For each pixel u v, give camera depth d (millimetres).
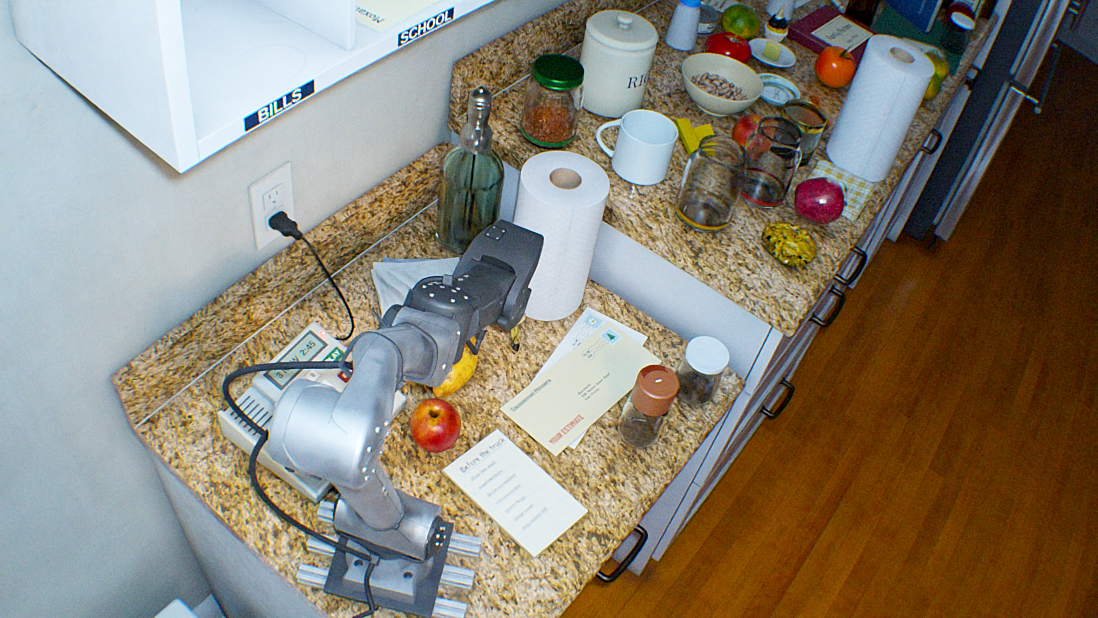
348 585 995
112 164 884
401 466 1154
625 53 1358
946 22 1949
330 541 928
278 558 1039
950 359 2466
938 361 2454
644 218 1303
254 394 1140
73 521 1135
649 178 1341
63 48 614
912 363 2434
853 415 2280
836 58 1584
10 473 972
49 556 1119
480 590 1052
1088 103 3840
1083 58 4235
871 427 2260
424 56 1270
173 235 1034
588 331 1347
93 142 843
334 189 1275
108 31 543
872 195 1427
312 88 654
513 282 1036
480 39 1366
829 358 2405
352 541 1029
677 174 1383
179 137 564
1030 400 2399
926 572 1975
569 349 1319
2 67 688
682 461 1221
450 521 1110
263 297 1234
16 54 694
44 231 845
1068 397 2429
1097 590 1964
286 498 1097
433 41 1267
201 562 1480
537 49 1488
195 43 664
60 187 834
